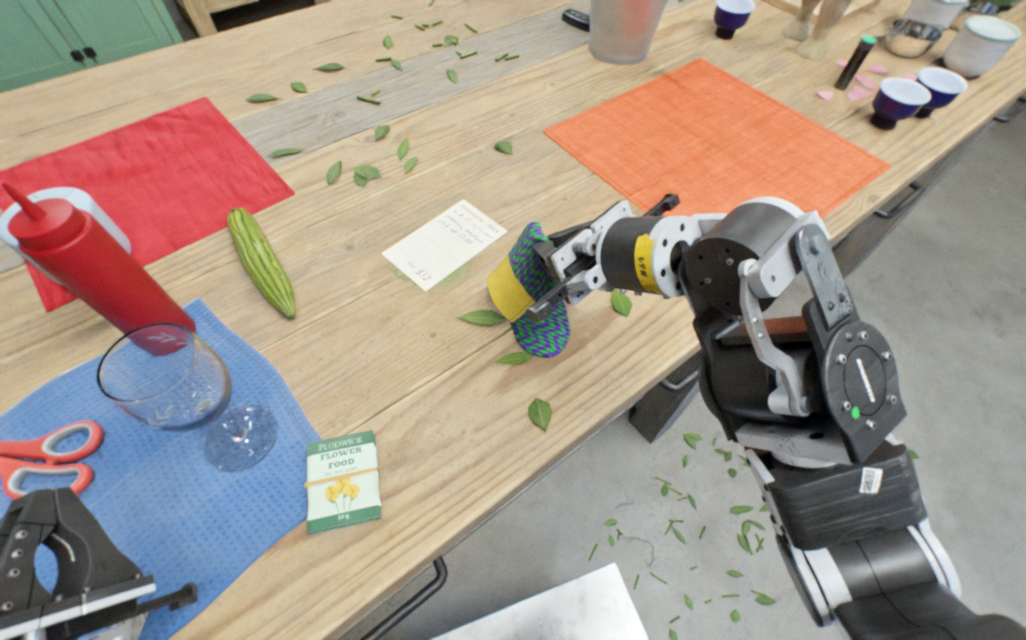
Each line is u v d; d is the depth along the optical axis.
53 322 0.537
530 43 0.906
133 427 0.470
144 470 0.447
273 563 0.408
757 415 0.304
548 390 0.504
